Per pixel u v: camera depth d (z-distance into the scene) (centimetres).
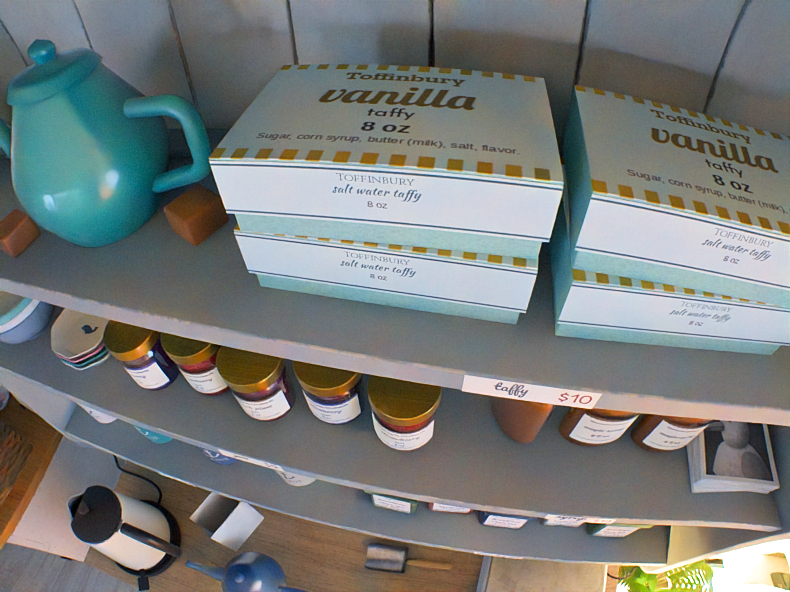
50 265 31.2
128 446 74.8
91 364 54.0
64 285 29.7
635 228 19.0
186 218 29.7
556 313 25.9
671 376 23.3
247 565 74.4
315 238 24.1
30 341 57.1
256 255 26.2
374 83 24.8
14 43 37.3
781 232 16.5
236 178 21.6
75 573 149.9
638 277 21.4
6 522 87.3
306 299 28.0
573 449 45.8
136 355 45.7
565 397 24.2
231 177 21.6
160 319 27.8
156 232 32.7
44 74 23.3
